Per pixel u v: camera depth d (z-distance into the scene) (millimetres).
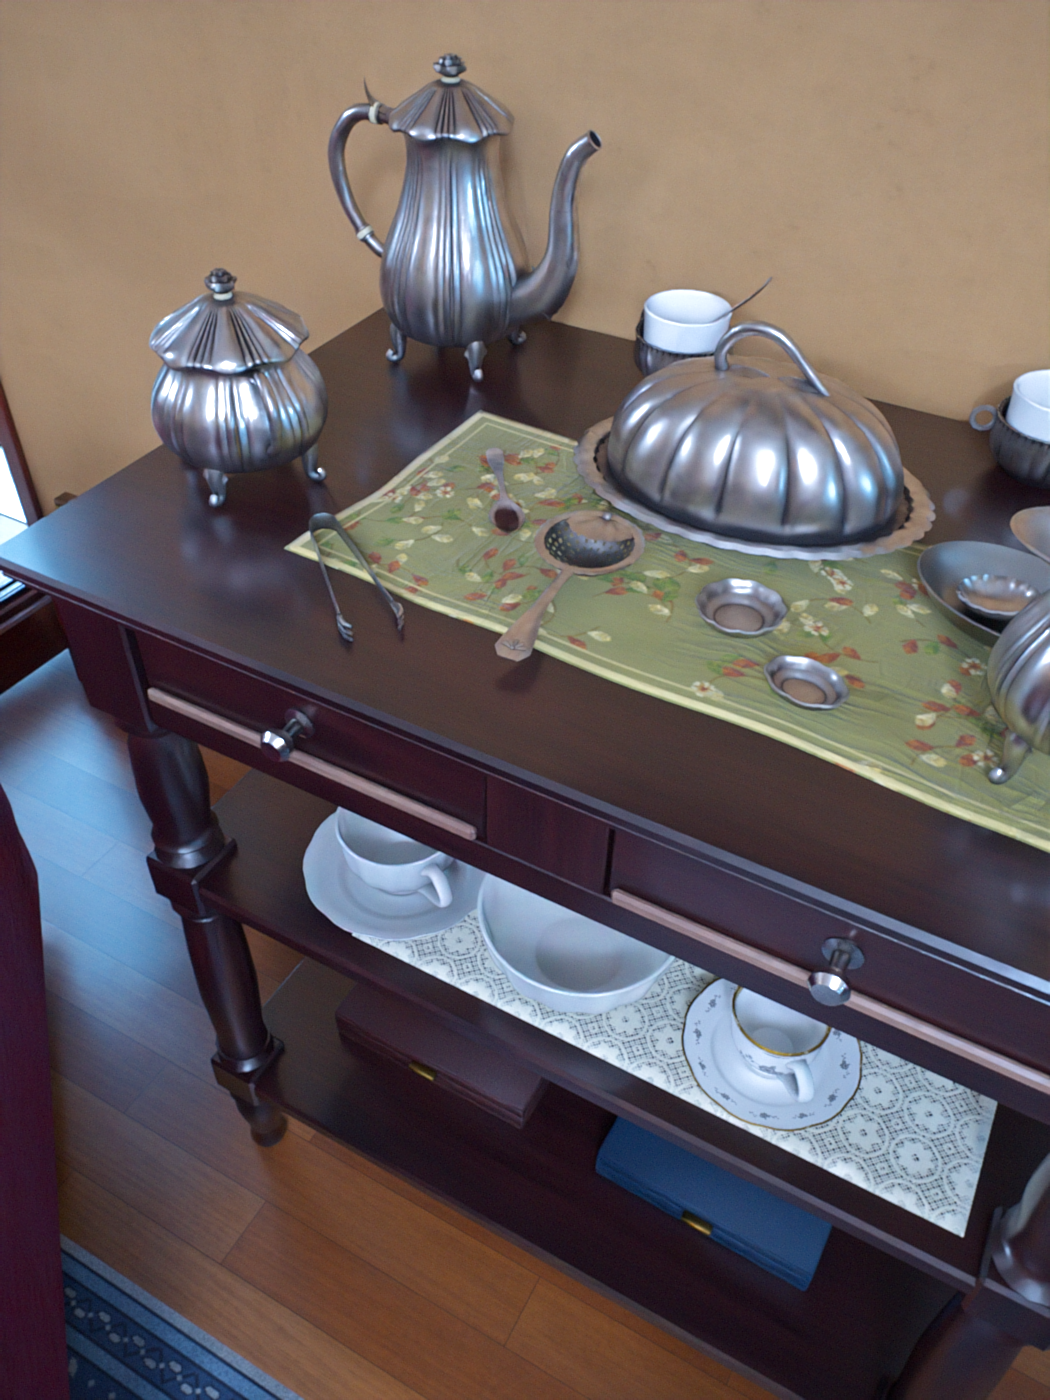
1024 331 750
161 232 1073
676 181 805
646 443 664
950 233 737
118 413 1263
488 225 763
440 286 770
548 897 615
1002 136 691
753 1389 981
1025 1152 691
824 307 806
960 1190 672
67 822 1452
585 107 805
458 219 754
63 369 1264
